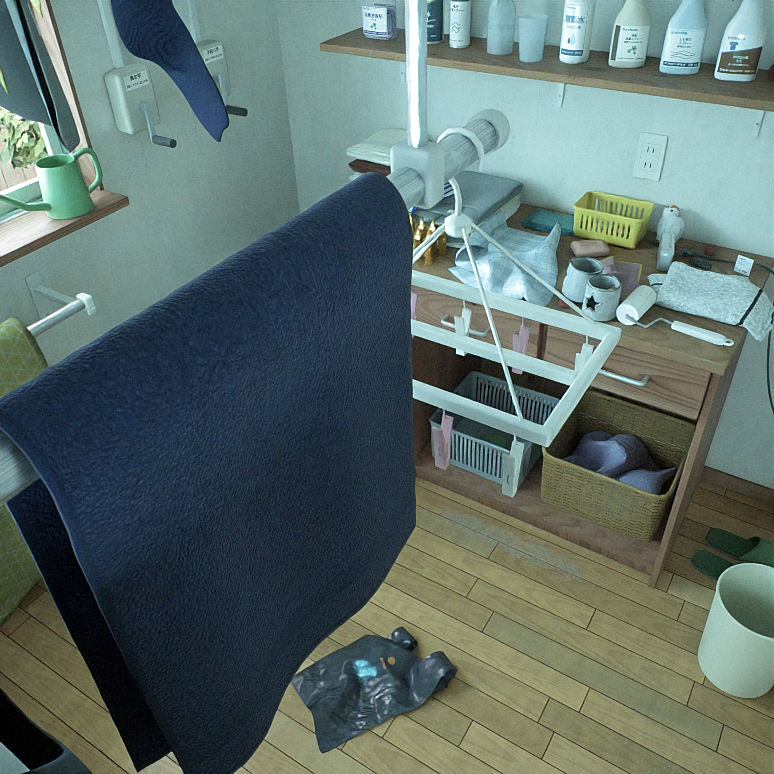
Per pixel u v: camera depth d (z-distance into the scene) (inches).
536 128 79.21
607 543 80.20
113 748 67.79
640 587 79.89
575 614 77.47
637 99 71.95
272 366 18.15
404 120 87.65
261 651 22.31
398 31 80.32
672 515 72.56
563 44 67.41
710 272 68.27
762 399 82.04
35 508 16.08
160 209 83.34
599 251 73.48
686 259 73.22
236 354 16.83
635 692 70.46
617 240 75.26
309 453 21.21
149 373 15.08
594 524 82.38
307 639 25.67
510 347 71.35
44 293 71.64
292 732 68.44
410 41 21.05
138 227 81.47
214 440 17.16
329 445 21.75
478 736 67.59
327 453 21.86
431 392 27.68
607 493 78.67
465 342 30.33
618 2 68.21
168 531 16.55
